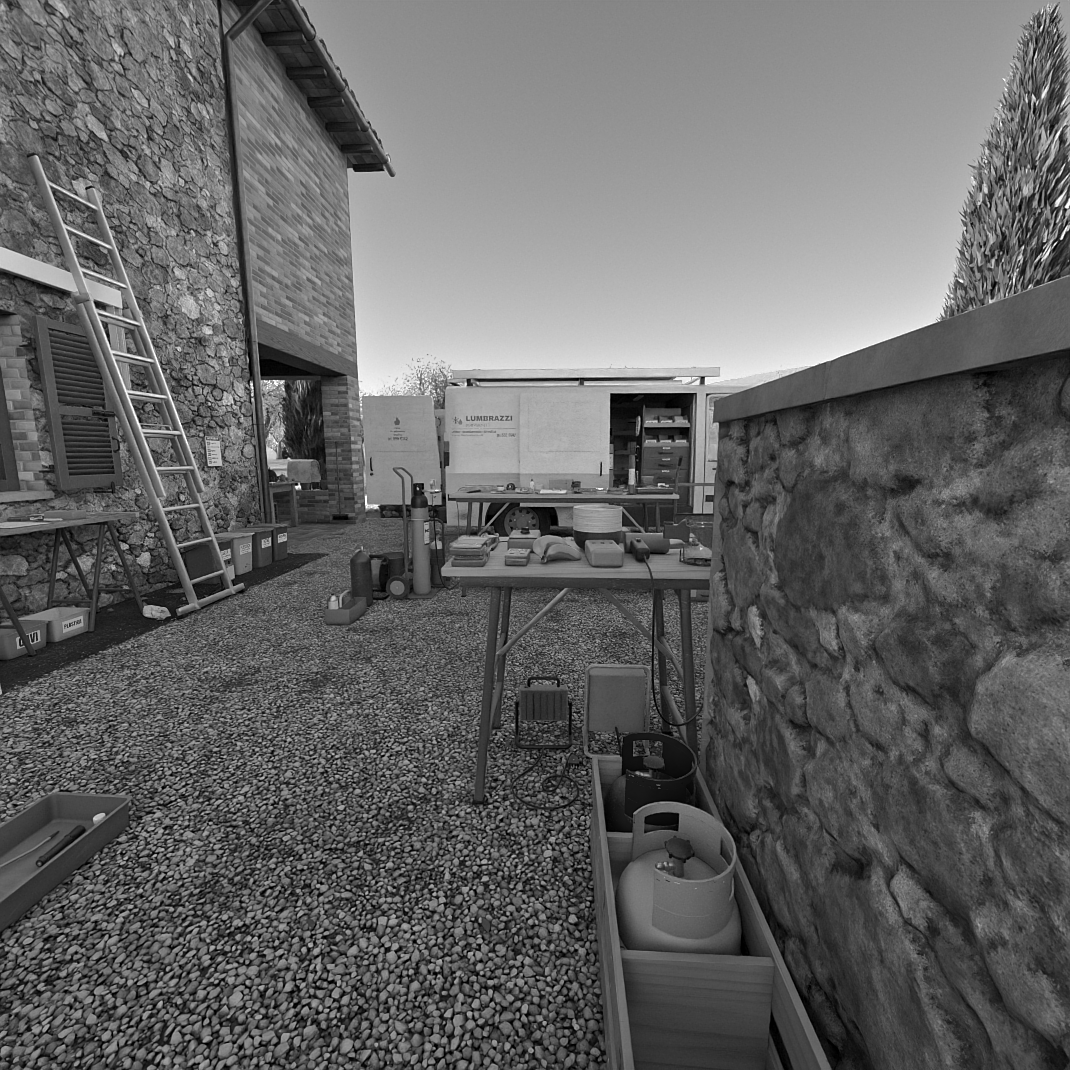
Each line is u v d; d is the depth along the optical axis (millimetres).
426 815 1613
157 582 4301
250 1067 942
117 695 2419
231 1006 1052
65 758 1905
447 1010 1038
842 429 768
